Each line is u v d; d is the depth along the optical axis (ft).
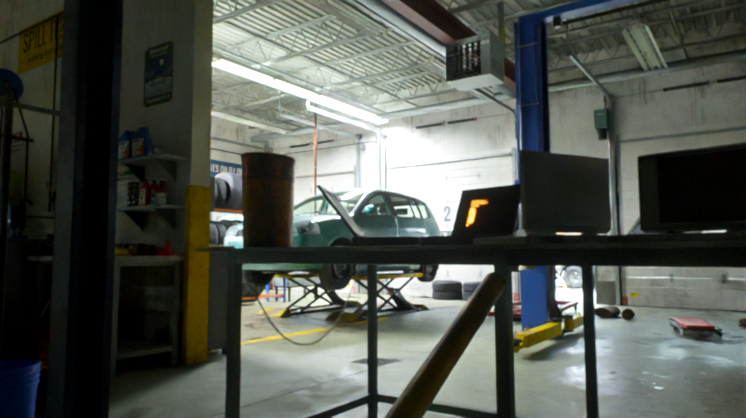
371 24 24.256
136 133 15.908
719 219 4.379
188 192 15.470
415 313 28.327
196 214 15.545
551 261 4.250
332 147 44.647
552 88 33.411
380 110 41.135
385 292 41.474
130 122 17.347
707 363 15.153
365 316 26.992
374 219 26.843
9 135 15.756
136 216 16.453
